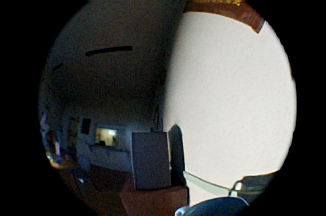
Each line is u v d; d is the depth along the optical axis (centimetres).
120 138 594.5
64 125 169.6
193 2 24.2
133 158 40.7
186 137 50.3
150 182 34.8
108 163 203.2
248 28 6.5
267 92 8.2
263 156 5.9
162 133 53.1
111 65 182.4
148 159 42.7
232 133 19.3
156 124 193.6
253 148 10.3
